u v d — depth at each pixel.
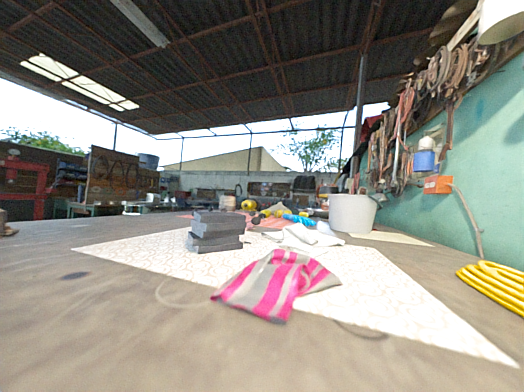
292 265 0.307
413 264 0.458
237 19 2.783
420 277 0.374
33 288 0.244
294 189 5.164
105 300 0.228
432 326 0.217
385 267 0.419
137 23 1.891
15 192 2.758
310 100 4.961
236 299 0.239
